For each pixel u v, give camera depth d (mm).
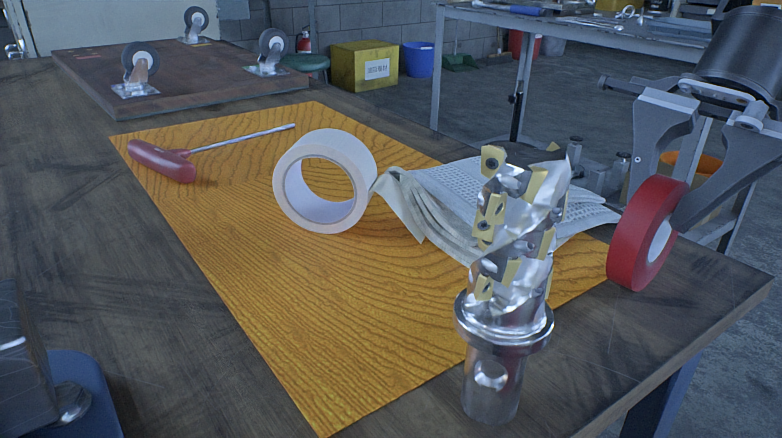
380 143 653
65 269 404
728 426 1309
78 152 616
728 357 1525
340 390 300
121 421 280
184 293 380
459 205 450
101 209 491
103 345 331
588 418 286
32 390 223
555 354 330
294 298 374
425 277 399
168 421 281
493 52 5253
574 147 2131
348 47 3959
